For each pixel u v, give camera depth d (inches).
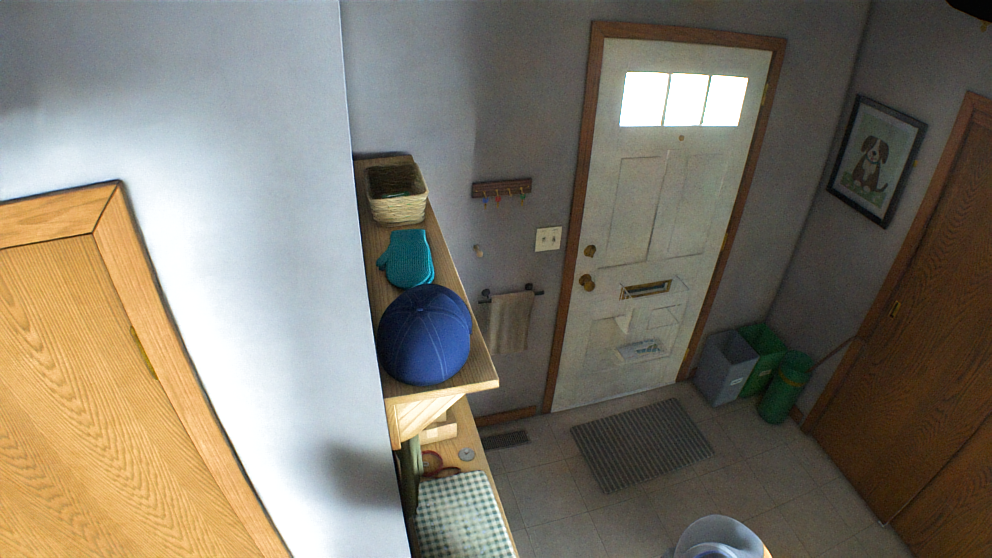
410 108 66.78
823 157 90.71
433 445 83.02
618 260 92.47
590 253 88.24
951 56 60.29
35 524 31.62
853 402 90.88
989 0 23.56
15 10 14.74
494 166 74.95
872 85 76.79
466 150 72.38
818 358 99.68
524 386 105.21
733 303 108.60
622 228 88.05
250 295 25.27
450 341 34.14
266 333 26.87
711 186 87.77
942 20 60.15
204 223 22.40
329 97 20.79
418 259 45.97
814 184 94.33
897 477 79.41
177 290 23.94
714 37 70.08
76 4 15.51
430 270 44.83
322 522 38.90
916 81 67.70
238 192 22.05
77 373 25.01
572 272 89.83
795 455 99.46
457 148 71.86
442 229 78.91
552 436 106.81
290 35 18.86
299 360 28.52
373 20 58.88
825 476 94.11
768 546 82.42
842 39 75.69
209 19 17.56
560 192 80.37
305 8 18.41
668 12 66.84
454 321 34.89
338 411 31.67
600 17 65.32
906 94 70.22
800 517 86.74
